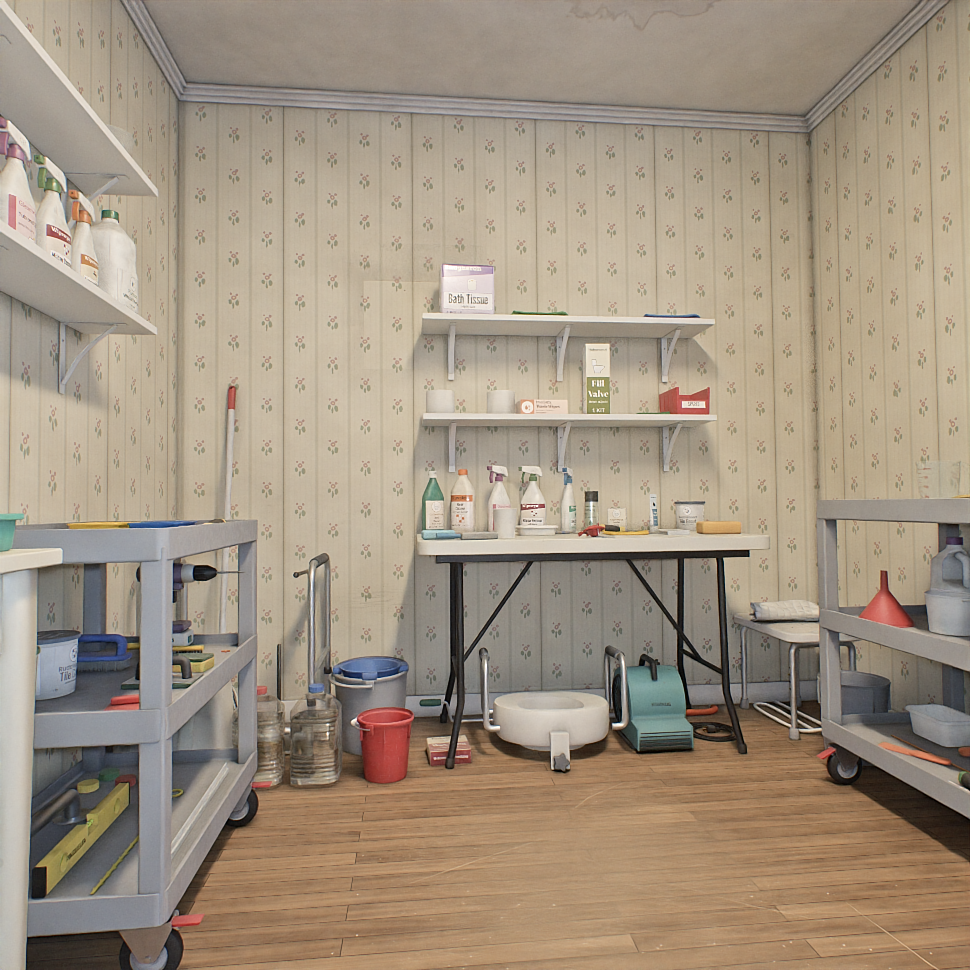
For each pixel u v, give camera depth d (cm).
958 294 225.0
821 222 300.0
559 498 291.6
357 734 238.4
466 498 275.2
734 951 132.9
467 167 291.9
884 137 259.7
